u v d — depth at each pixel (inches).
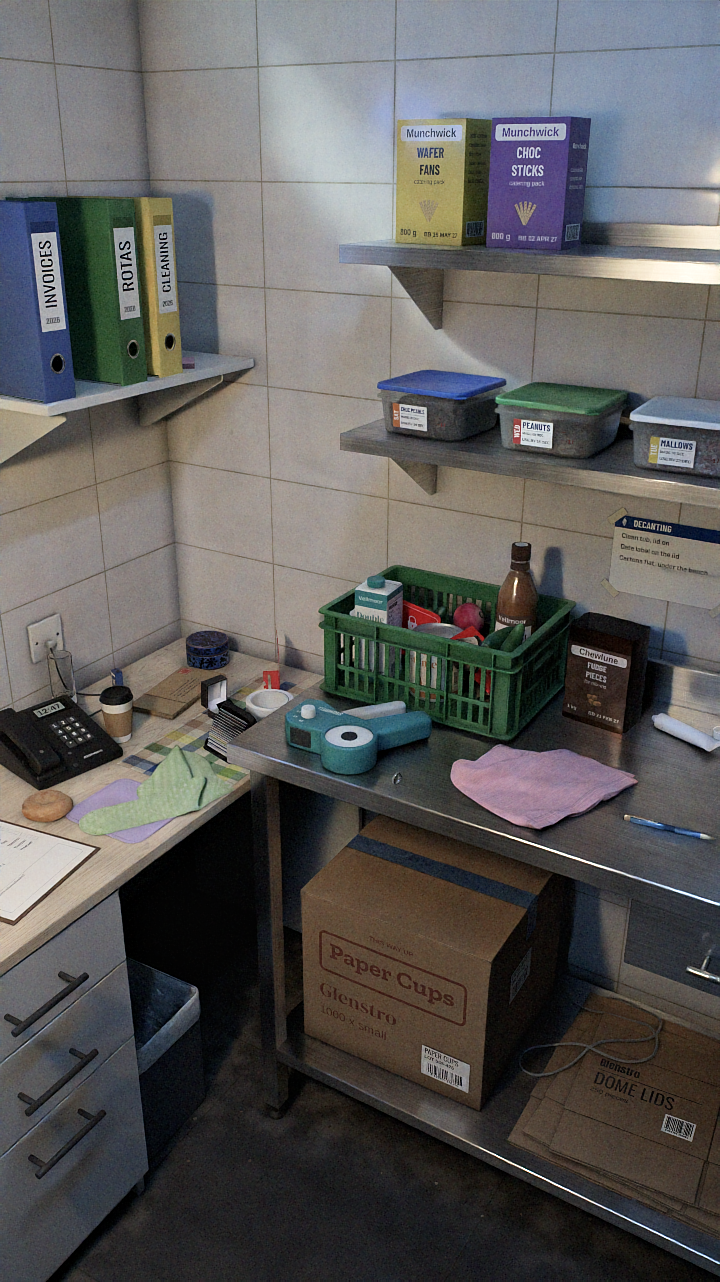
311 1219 80.40
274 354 88.83
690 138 66.97
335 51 76.99
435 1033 79.17
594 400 70.63
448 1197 82.17
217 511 98.10
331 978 82.87
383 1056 83.00
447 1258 77.59
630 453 71.59
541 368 77.25
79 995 69.56
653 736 75.26
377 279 81.56
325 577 94.24
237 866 111.85
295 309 86.26
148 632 101.80
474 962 74.68
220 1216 80.60
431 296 77.71
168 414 97.10
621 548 78.82
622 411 75.27
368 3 74.54
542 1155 75.90
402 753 72.94
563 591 82.59
